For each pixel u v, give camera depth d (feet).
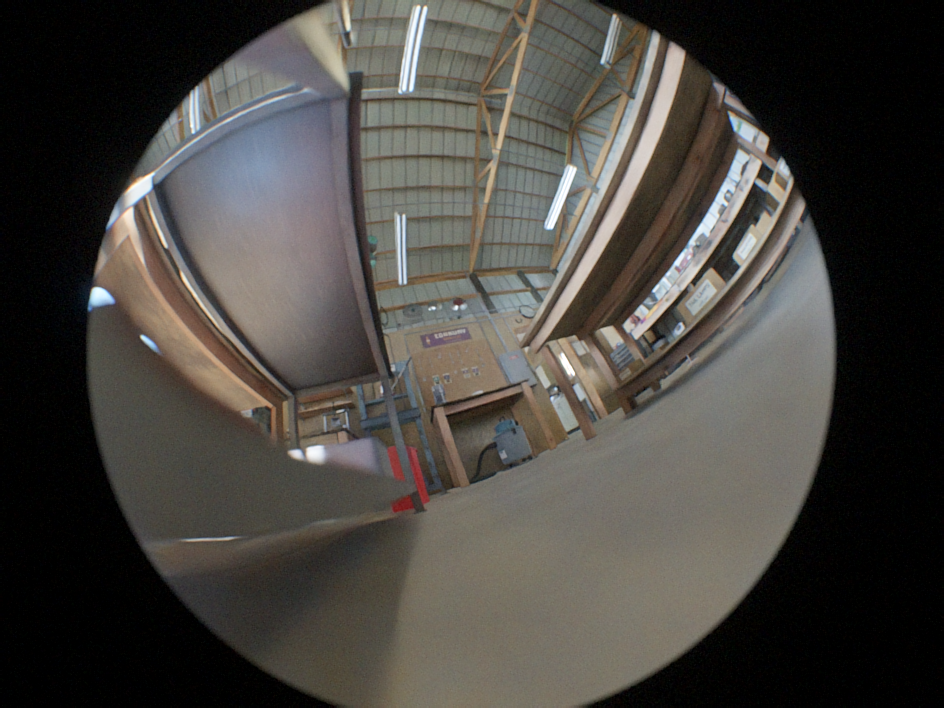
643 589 0.170
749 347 0.916
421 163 10.175
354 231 1.898
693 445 0.638
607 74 4.401
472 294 14.121
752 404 0.391
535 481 2.414
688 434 0.799
